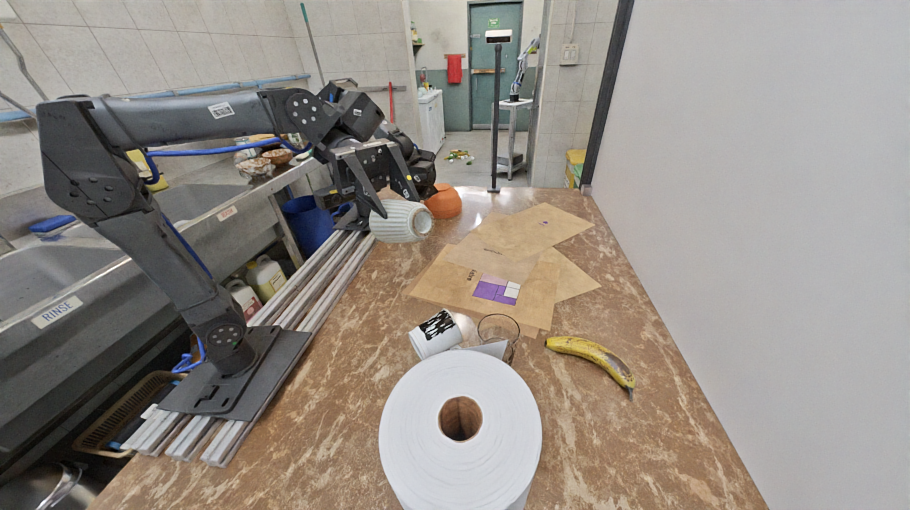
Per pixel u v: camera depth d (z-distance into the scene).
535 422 0.303
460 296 0.748
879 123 0.295
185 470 0.450
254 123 0.394
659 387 0.536
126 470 0.452
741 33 0.477
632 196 0.848
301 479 0.436
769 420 0.397
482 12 4.884
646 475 0.427
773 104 0.414
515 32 4.981
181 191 1.443
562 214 1.102
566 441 0.467
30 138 1.060
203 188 1.441
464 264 0.856
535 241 0.950
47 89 1.092
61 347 0.769
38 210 1.072
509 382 0.340
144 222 0.364
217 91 1.740
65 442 1.047
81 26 1.172
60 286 1.057
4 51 0.993
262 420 0.510
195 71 1.611
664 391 0.529
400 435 0.297
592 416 0.498
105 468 0.975
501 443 0.288
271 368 0.554
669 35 0.692
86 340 0.816
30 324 0.700
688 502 0.400
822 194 0.345
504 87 5.486
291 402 0.535
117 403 1.086
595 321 0.670
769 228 0.411
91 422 1.104
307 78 2.501
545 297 0.735
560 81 2.266
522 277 0.799
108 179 0.321
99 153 0.309
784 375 0.380
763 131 0.428
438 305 0.727
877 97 0.297
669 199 0.661
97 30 1.217
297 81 2.398
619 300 0.722
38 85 1.071
